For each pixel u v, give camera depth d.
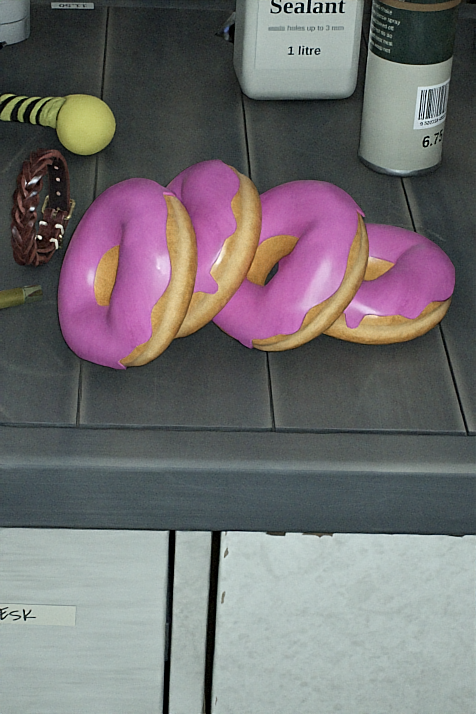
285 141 1.227
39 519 0.905
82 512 0.904
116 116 1.249
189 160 1.194
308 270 0.946
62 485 0.894
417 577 0.953
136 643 0.983
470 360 0.990
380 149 1.180
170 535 1.063
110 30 1.389
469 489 0.905
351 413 0.937
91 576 0.957
